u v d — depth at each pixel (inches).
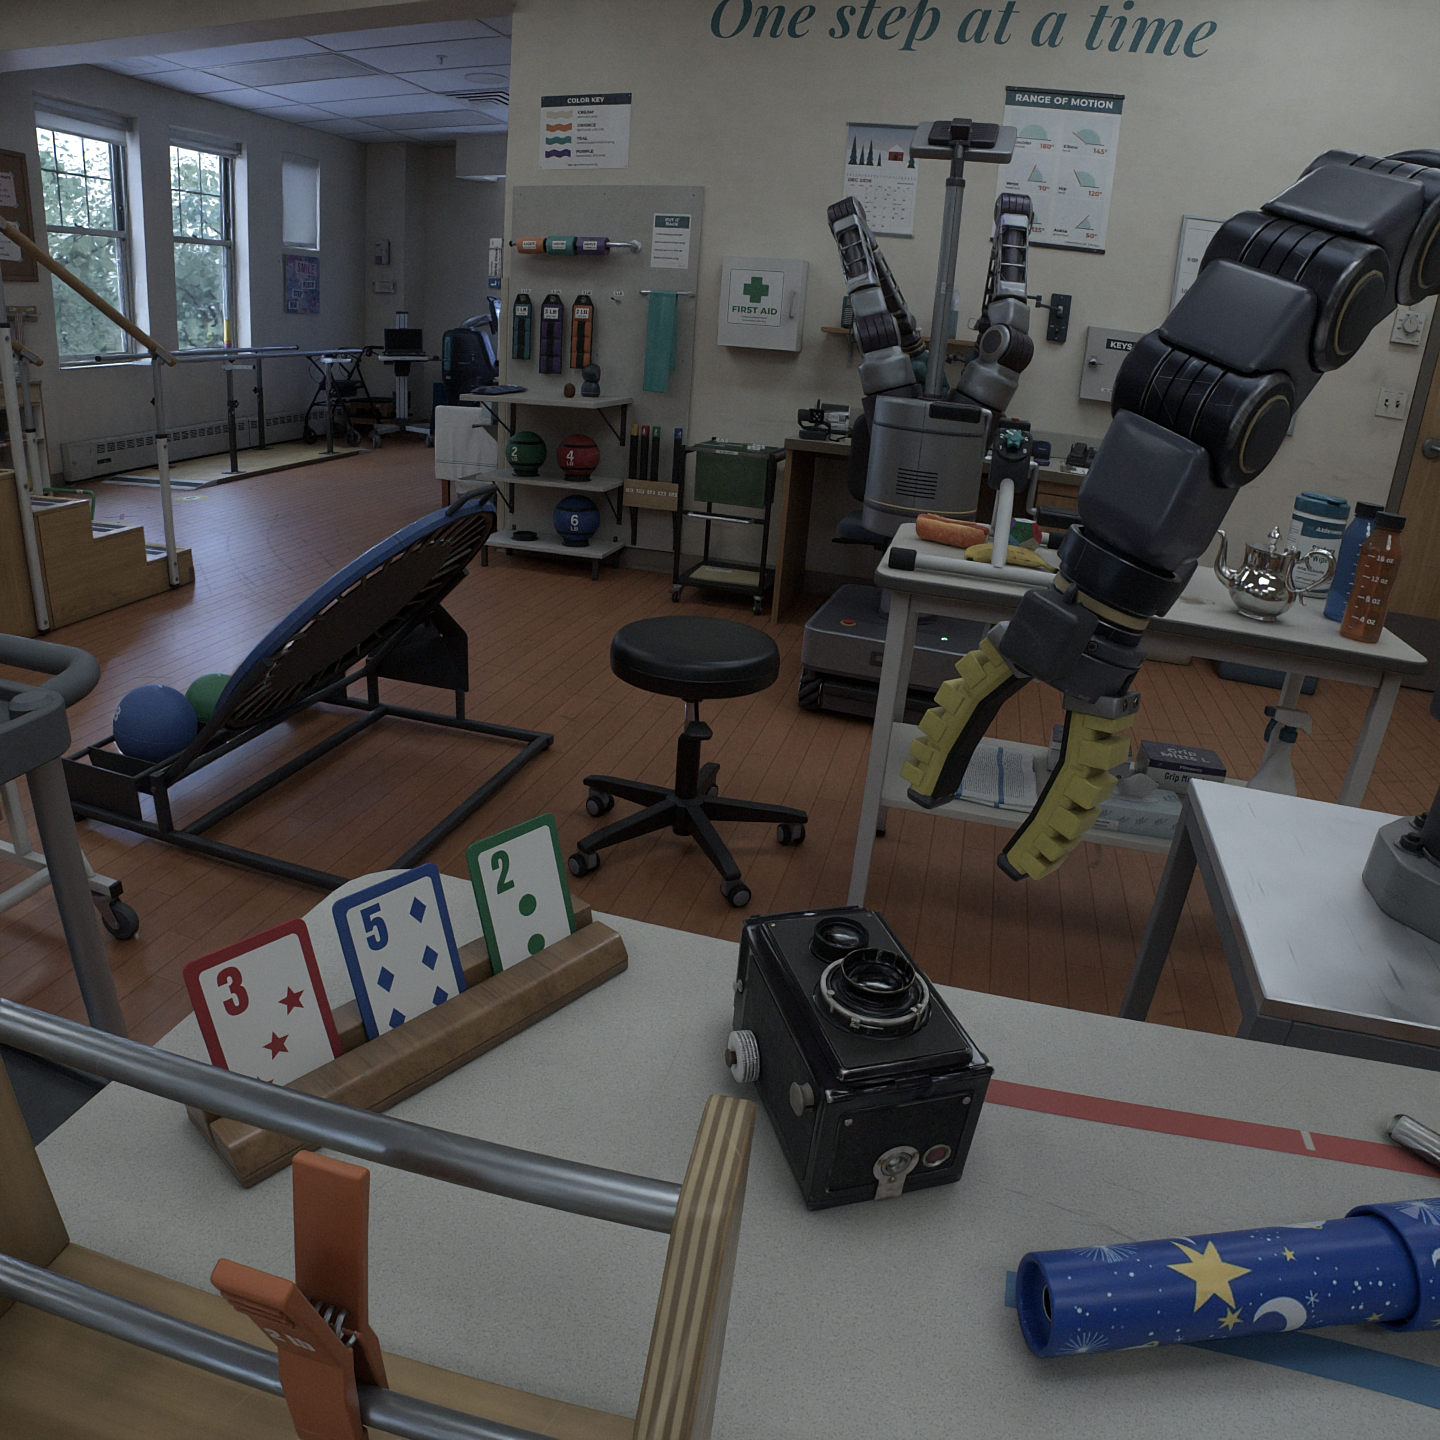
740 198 152.27
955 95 137.39
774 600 151.93
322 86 246.67
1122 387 12.50
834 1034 16.14
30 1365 11.61
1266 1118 18.41
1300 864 30.32
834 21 137.99
